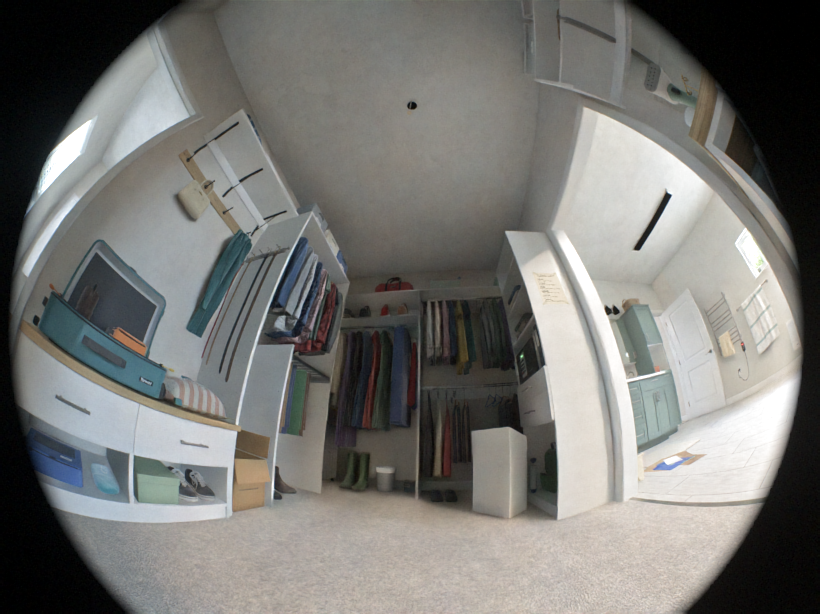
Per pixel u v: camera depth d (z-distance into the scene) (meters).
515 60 0.714
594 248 2.339
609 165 1.278
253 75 0.725
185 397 0.586
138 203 0.457
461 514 1.093
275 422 1.124
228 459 0.679
